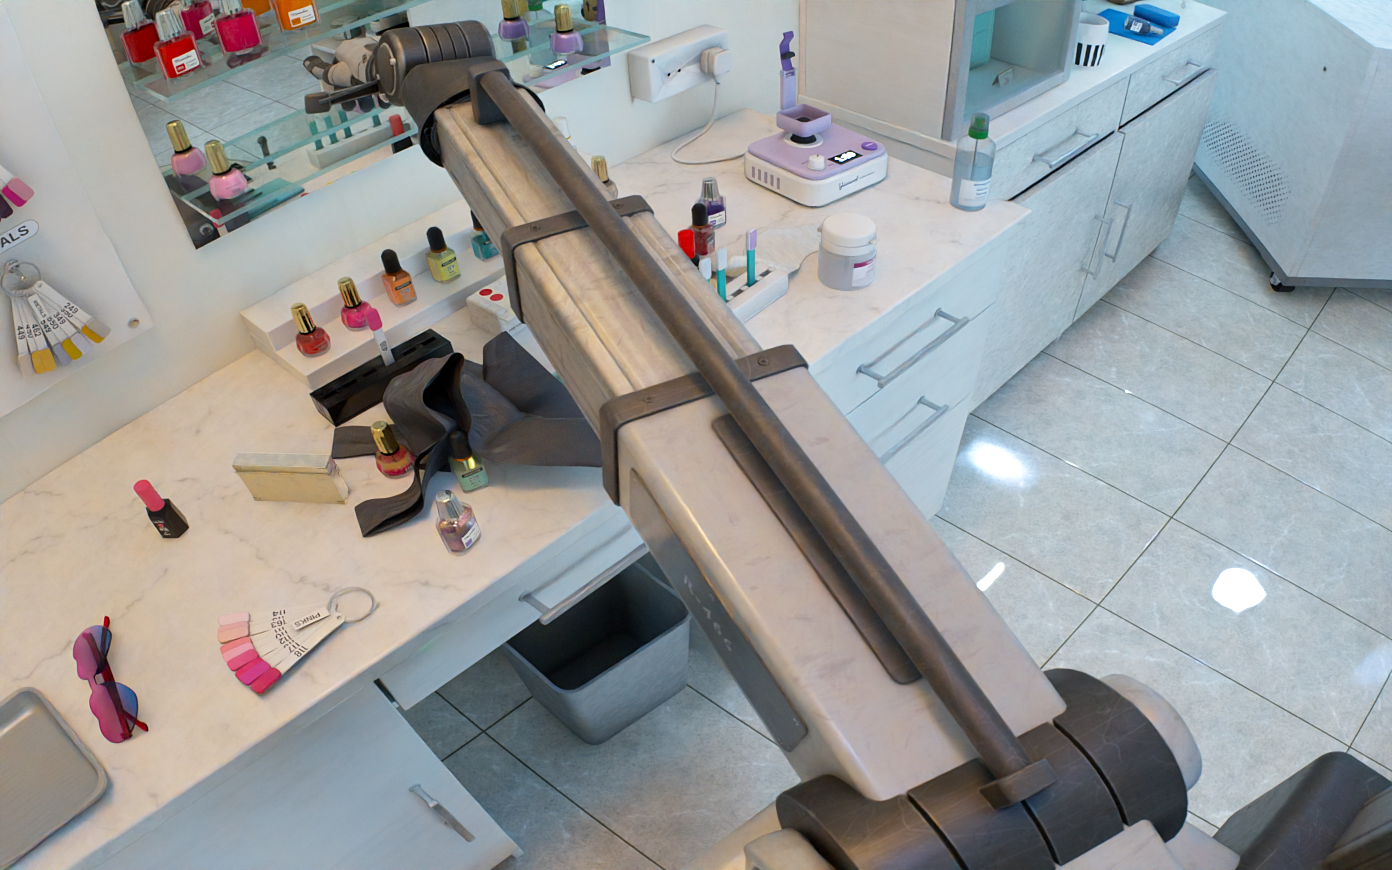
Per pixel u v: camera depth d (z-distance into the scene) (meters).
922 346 1.312
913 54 1.352
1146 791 0.347
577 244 0.522
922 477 1.650
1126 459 2.045
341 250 1.132
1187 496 1.960
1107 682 0.409
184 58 0.775
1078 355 2.288
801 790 0.379
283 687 0.795
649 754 1.623
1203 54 1.978
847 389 1.219
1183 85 2.165
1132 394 2.186
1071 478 2.016
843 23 1.394
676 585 0.479
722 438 0.443
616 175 1.351
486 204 0.575
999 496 1.992
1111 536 1.900
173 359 1.045
